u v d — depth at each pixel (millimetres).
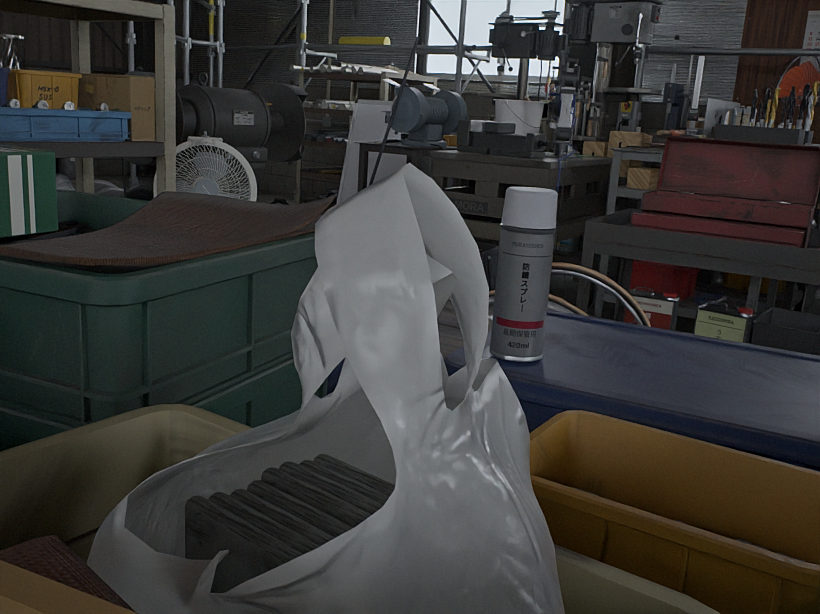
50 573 242
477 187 3756
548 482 606
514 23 5490
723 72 6142
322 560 225
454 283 310
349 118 7511
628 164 4393
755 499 677
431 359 274
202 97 3343
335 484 383
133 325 629
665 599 399
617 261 4529
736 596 544
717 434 838
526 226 952
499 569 282
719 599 551
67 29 9034
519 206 952
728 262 2608
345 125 8345
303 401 308
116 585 256
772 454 820
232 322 750
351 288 278
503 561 284
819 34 5187
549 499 600
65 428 638
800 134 4058
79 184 2971
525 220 951
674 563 564
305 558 223
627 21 5060
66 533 544
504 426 367
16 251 609
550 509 611
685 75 6306
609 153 4439
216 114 3345
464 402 305
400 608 260
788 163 3054
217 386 735
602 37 5168
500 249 984
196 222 942
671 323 2961
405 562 268
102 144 2471
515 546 289
